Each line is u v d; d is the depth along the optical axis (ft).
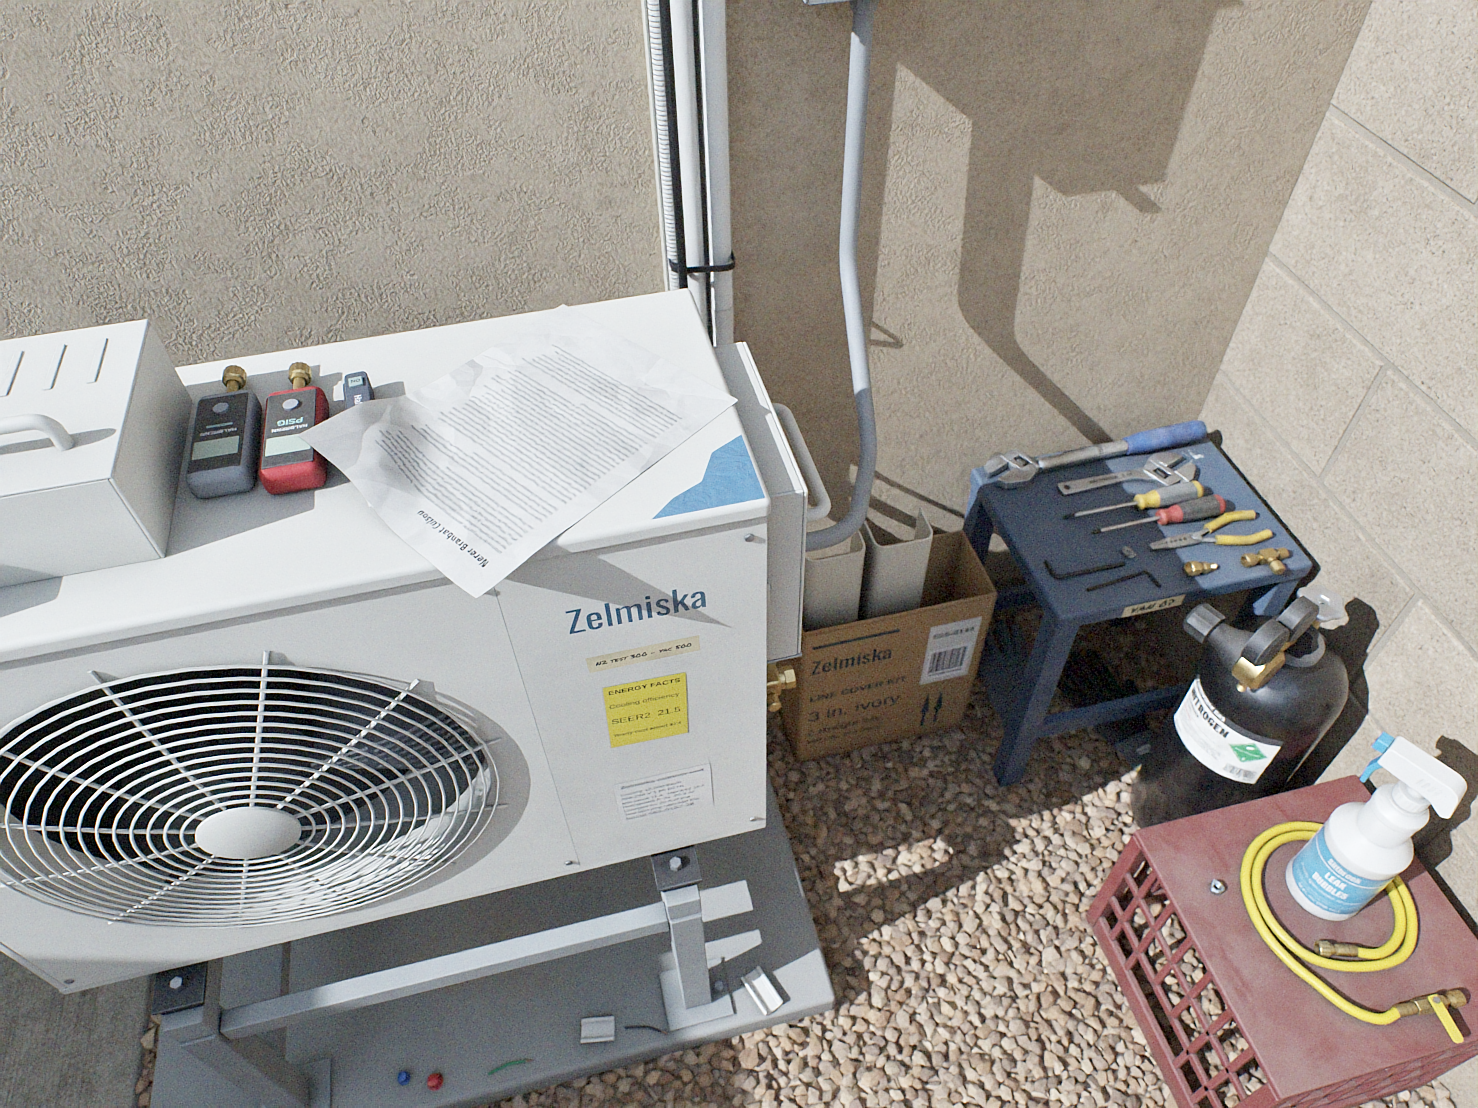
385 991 3.728
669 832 3.694
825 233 3.969
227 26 2.965
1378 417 4.157
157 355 2.626
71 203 3.214
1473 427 3.731
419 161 3.384
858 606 4.946
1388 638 4.353
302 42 3.043
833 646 4.876
